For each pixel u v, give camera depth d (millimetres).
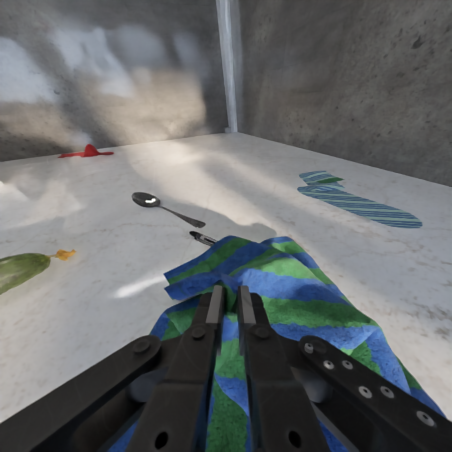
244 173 452
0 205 383
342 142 476
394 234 233
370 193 327
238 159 556
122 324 159
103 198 380
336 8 359
